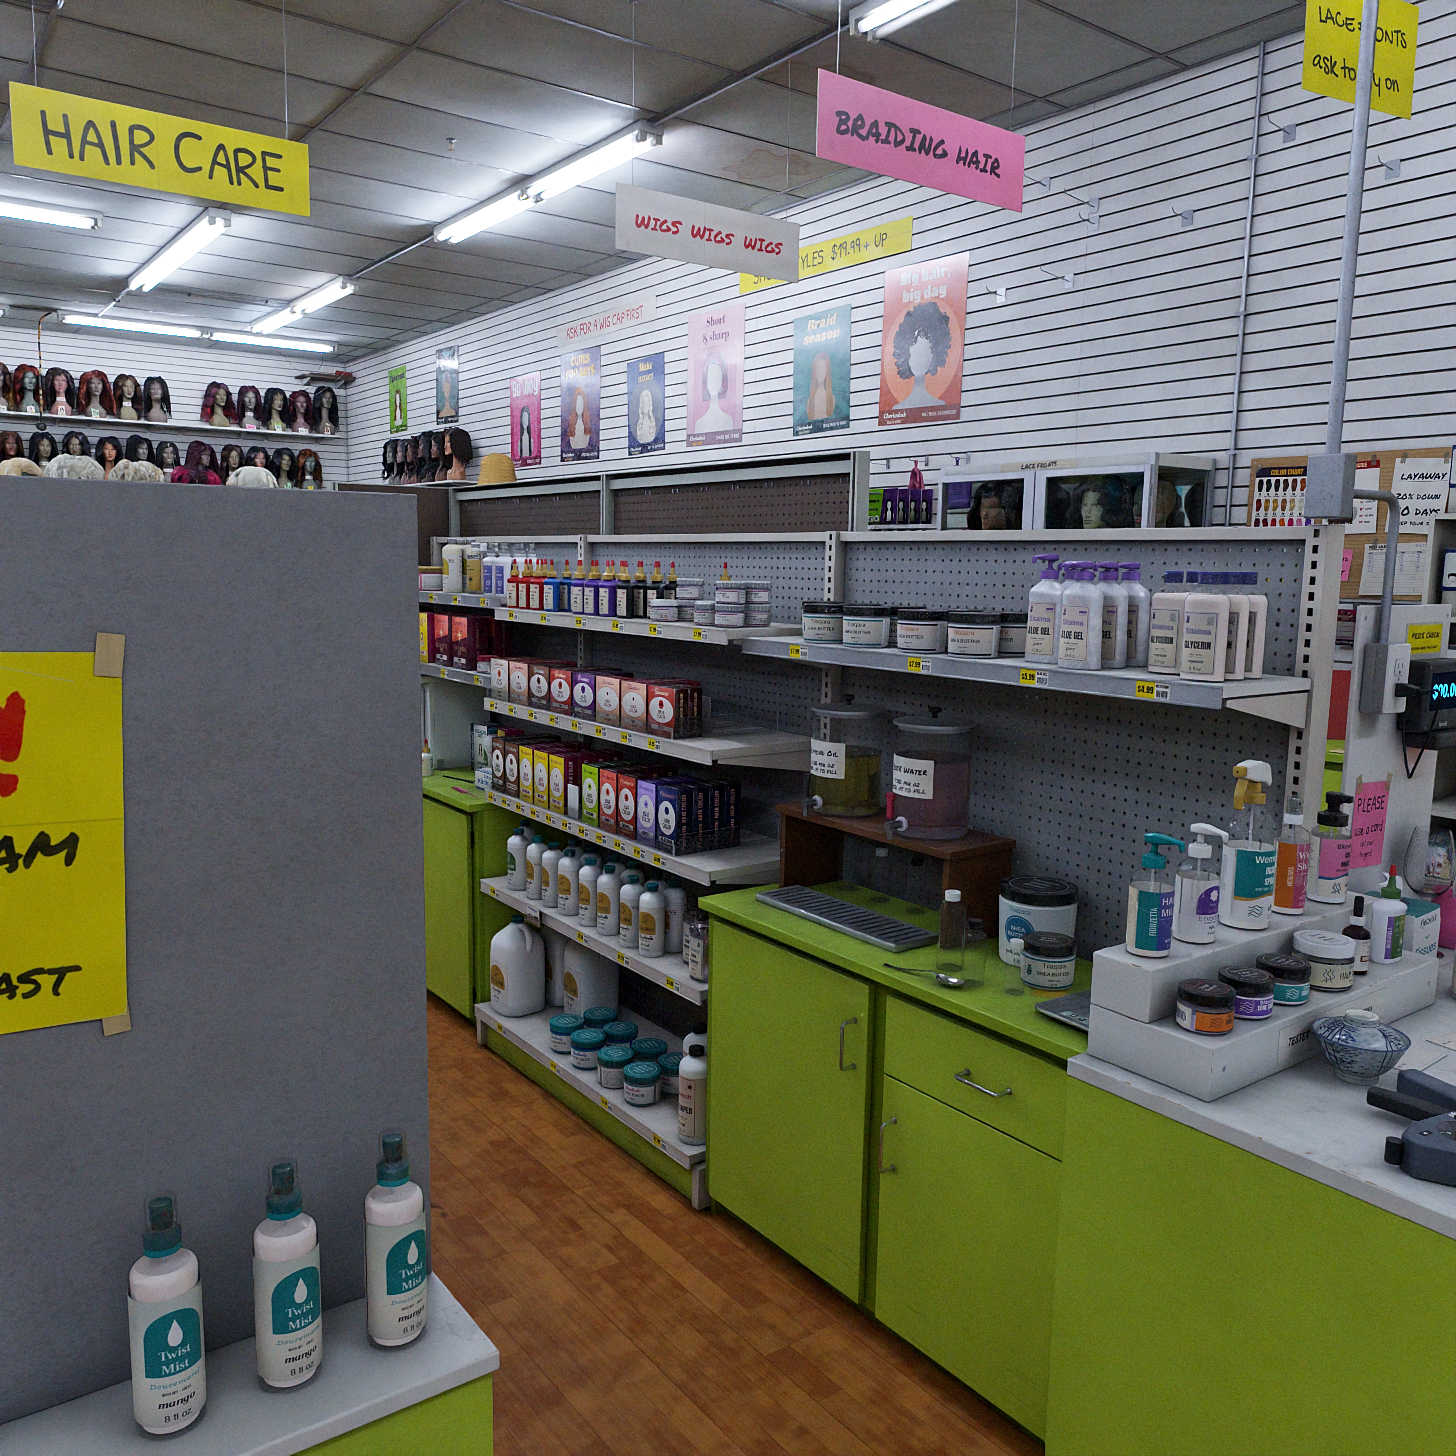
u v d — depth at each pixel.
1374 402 4.527
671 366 8.202
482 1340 1.029
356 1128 1.061
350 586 0.999
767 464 3.302
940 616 2.400
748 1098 2.729
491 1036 3.889
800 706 3.130
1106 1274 1.658
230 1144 0.998
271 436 12.828
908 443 6.490
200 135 3.988
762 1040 2.671
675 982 2.965
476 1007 3.881
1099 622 2.077
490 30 4.769
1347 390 4.603
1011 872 2.598
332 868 1.020
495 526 4.664
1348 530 4.619
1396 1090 1.596
